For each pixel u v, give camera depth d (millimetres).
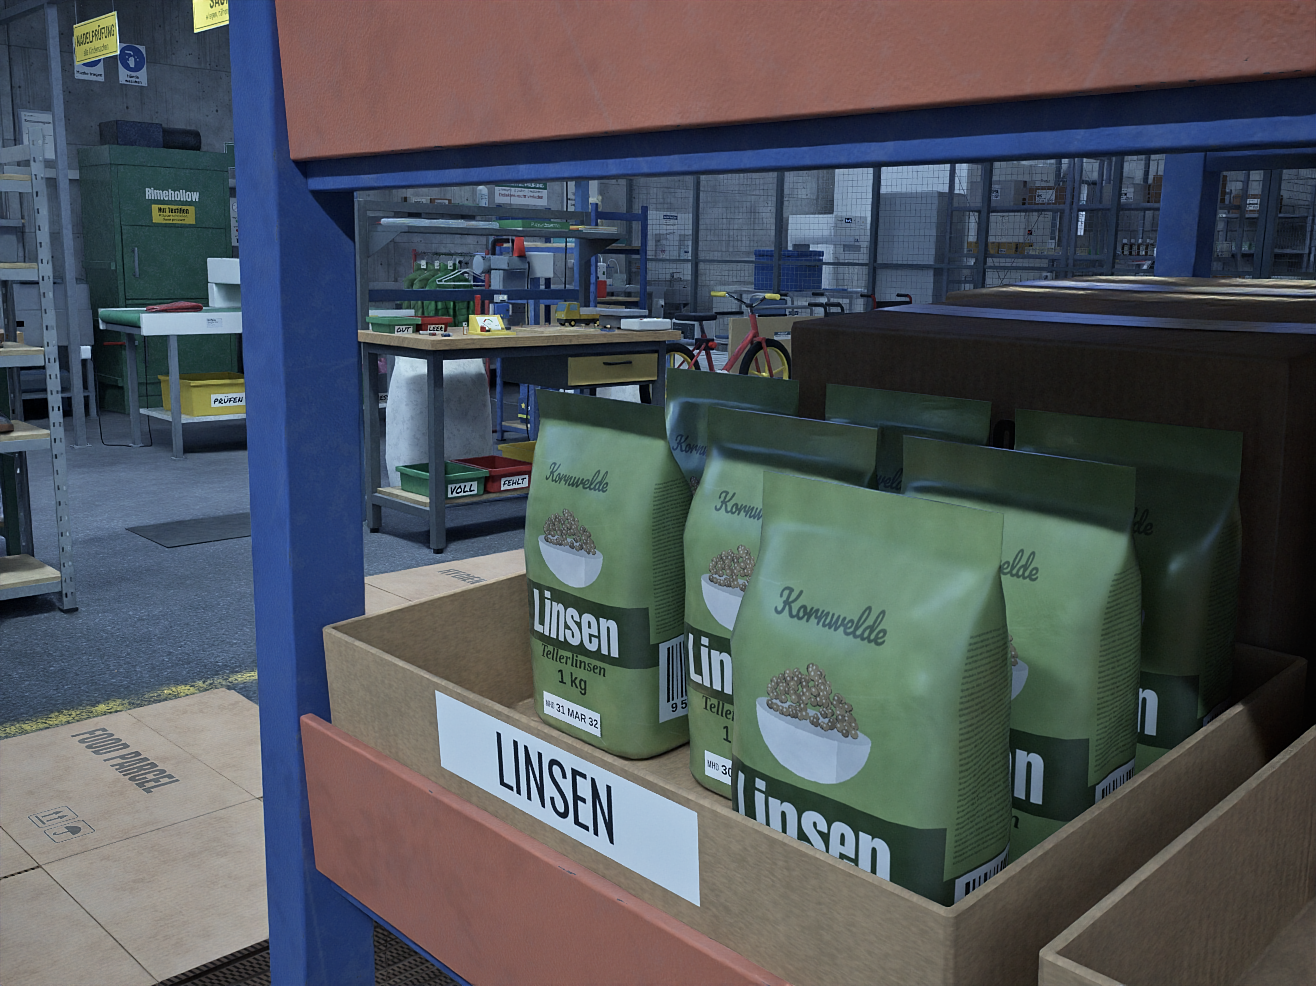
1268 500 568
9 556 4179
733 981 438
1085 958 367
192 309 7005
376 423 5097
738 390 720
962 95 338
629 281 12492
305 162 620
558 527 659
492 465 5422
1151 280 994
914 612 408
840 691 418
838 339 731
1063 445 569
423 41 514
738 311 11068
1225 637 537
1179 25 293
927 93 346
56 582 3945
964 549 409
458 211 5282
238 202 641
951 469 513
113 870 1329
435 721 574
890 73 354
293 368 632
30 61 8498
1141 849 461
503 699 730
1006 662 416
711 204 13202
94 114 8832
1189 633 524
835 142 382
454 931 581
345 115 568
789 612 441
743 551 574
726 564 583
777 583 450
